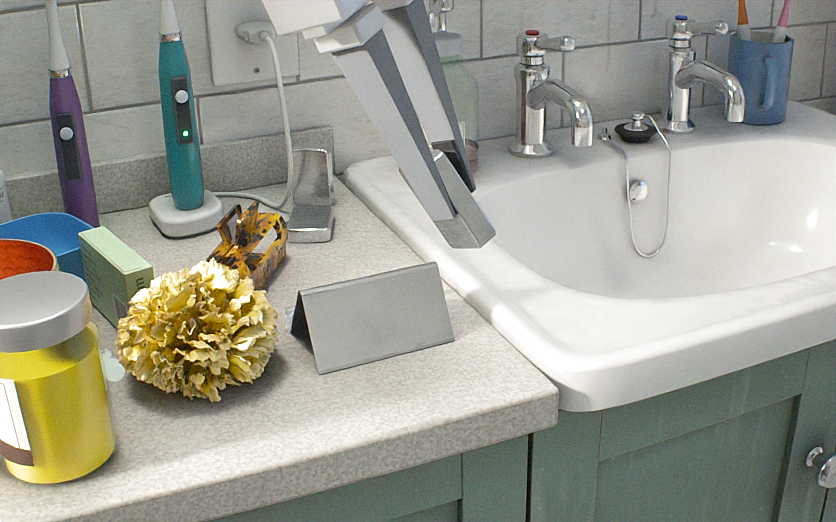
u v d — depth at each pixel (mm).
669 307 709
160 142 928
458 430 599
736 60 1102
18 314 501
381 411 602
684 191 1067
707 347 658
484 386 626
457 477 643
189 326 618
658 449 726
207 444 572
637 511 742
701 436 741
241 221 729
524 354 663
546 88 966
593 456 688
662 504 752
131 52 886
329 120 991
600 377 631
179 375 597
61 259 720
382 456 583
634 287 1039
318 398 617
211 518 550
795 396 771
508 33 1037
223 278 622
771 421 772
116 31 873
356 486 611
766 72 1086
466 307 727
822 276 749
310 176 909
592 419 674
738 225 1096
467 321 707
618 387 639
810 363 753
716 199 1084
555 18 1054
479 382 631
